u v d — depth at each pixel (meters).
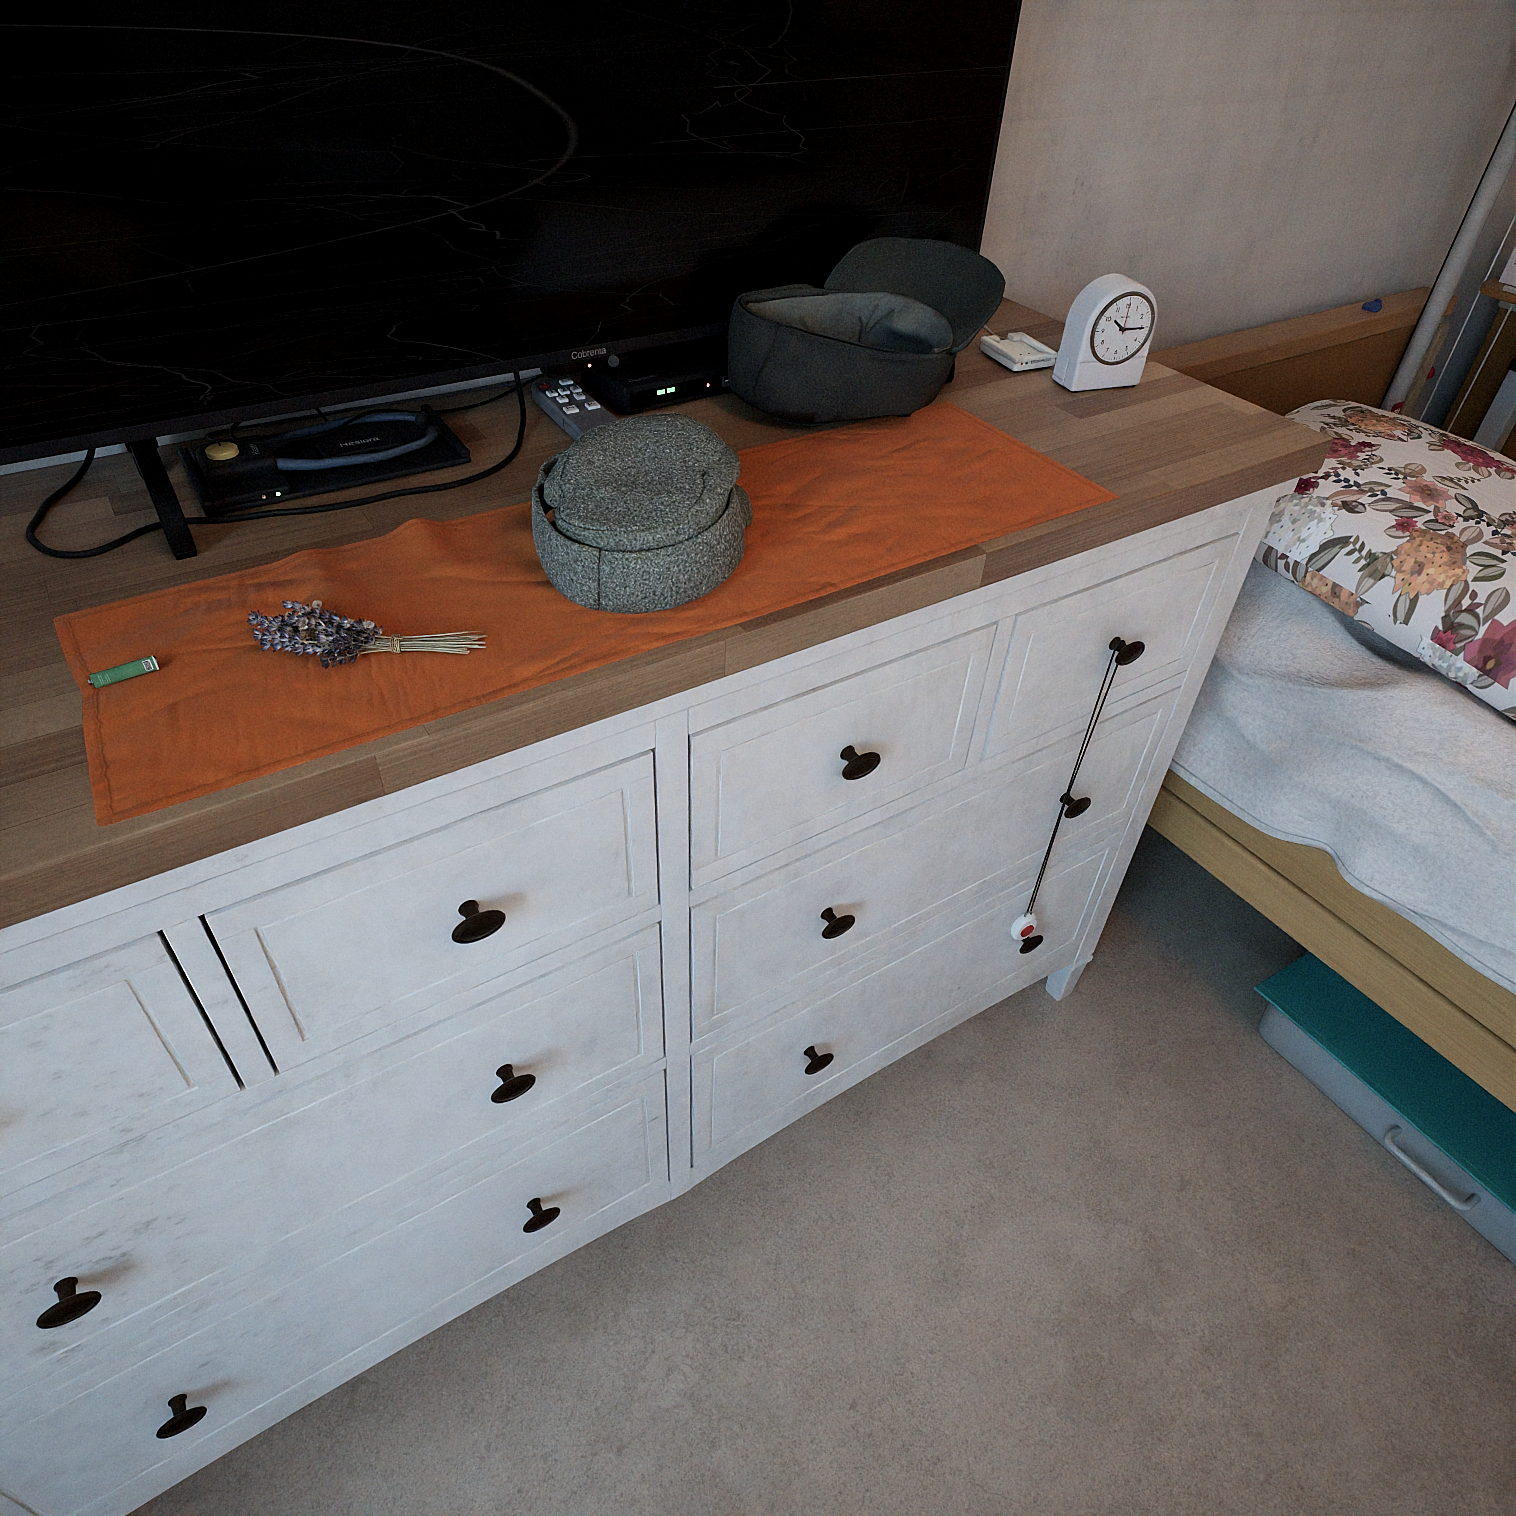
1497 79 1.833
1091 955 1.688
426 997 0.855
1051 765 1.225
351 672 0.742
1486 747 1.204
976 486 1.004
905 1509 1.202
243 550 0.863
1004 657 1.037
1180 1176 1.523
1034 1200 1.486
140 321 0.813
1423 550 1.259
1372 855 1.307
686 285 1.049
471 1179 1.053
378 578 0.837
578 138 0.912
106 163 0.747
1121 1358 1.333
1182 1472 1.240
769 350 1.049
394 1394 1.270
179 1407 0.983
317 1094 0.851
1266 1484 1.234
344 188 0.836
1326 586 1.334
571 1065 1.034
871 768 0.968
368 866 0.740
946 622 0.950
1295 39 1.514
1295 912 1.487
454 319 0.943
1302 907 1.474
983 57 1.084
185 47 0.734
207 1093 0.782
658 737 0.829
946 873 1.238
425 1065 0.907
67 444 0.833
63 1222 0.778
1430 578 1.248
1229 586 1.210
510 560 0.866
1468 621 1.219
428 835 0.755
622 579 0.796
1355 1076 1.532
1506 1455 1.267
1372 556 1.285
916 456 1.049
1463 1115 1.486
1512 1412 1.303
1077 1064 1.659
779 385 1.048
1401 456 1.363
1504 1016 1.274
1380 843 1.294
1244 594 1.470
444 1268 1.128
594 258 0.981
